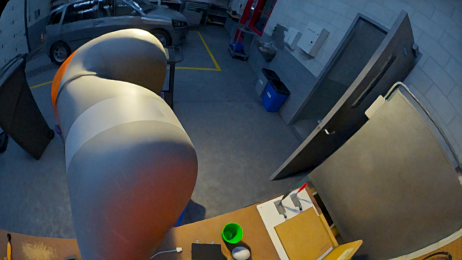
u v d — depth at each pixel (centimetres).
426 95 89.6
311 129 306.3
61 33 128.9
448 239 21.5
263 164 208.4
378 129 62.7
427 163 40.4
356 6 129.6
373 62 77.1
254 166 201.4
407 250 42.1
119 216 7.0
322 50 195.7
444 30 45.9
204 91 265.6
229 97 278.1
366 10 120.6
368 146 68.4
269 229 70.6
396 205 53.4
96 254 5.5
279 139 251.5
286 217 75.5
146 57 19.8
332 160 89.2
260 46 286.8
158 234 10.1
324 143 162.9
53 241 24.9
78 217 5.6
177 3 458.1
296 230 72.5
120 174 7.3
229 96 280.1
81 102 8.7
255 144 226.5
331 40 178.8
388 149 58.6
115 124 8.5
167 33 278.4
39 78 129.0
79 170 6.4
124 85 11.9
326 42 186.6
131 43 17.4
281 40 279.8
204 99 251.8
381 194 61.6
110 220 6.6
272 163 214.8
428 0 44.8
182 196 11.9
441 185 32.9
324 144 166.0
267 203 79.7
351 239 75.5
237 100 280.2
